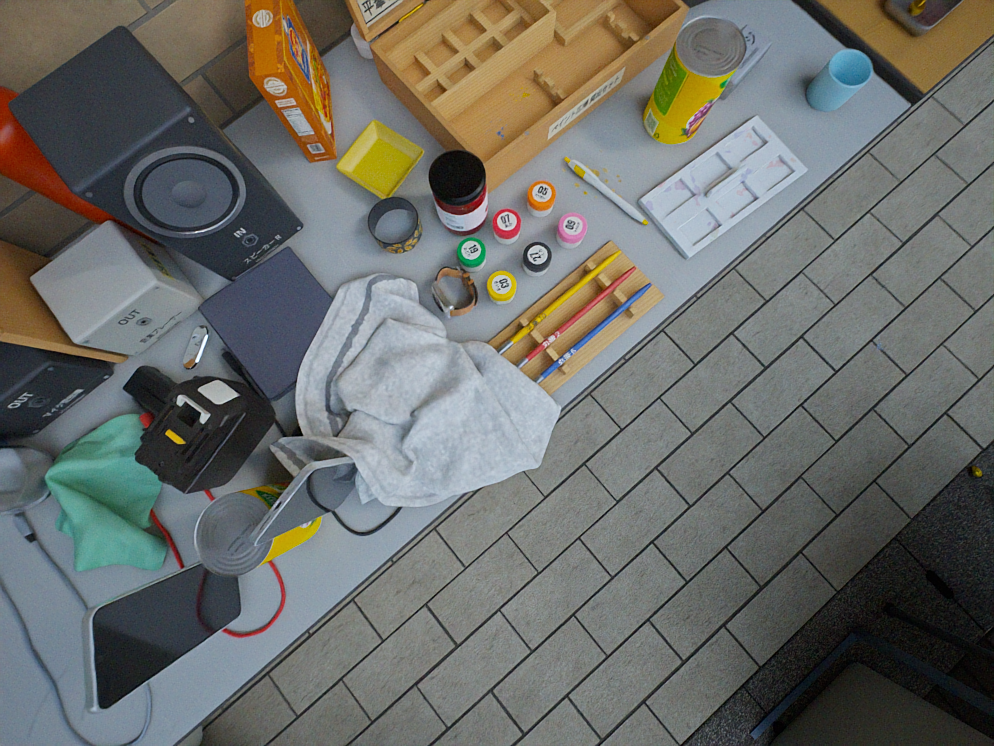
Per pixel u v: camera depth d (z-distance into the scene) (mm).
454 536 1128
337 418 454
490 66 494
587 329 479
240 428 420
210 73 499
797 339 1188
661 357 1186
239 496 365
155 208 361
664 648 1078
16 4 360
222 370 488
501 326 488
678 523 1121
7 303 395
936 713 853
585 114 520
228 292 477
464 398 434
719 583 1097
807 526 1113
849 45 544
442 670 1082
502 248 502
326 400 472
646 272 494
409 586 1112
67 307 419
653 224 502
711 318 1199
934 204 1233
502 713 1064
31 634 451
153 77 323
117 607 317
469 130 519
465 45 536
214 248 439
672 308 487
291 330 473
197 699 438
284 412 479
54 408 463
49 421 473
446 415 438
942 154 1255
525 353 477
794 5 541
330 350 469
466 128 519
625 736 1051
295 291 484
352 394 438
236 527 361
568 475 1148
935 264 1207
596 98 506
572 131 522
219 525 362
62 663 446
